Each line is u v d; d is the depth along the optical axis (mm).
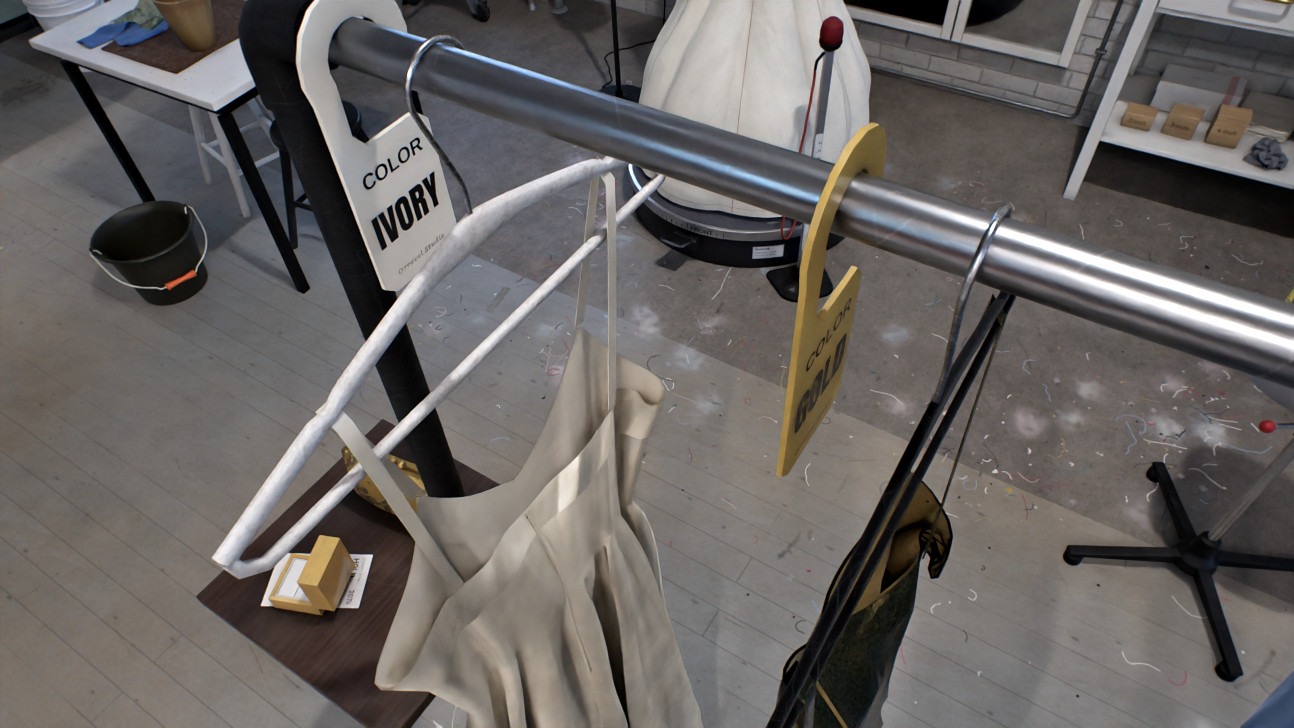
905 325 2652
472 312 2780
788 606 2051
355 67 428
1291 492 2195
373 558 1103
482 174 3287
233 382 2623
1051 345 2569
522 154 3364
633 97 3558
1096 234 2893
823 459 2332
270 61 459
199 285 2898
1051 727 1837
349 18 426
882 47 3556
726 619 2037
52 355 2737
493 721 761
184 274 2816
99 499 2353
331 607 1025
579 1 4221
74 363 2708
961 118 3391
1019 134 3300
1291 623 1967
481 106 393
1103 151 3202
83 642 2073
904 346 2594
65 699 1981
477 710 728
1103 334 2588
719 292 2789
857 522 2196
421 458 737
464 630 661
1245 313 266
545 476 719
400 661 613
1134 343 2558
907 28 3382
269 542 1126
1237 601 2007
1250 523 2141
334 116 442
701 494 2275
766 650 1981
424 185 518
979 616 2012
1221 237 2853
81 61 2498
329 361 2663
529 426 2455
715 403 2480
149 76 2402
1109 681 1897
